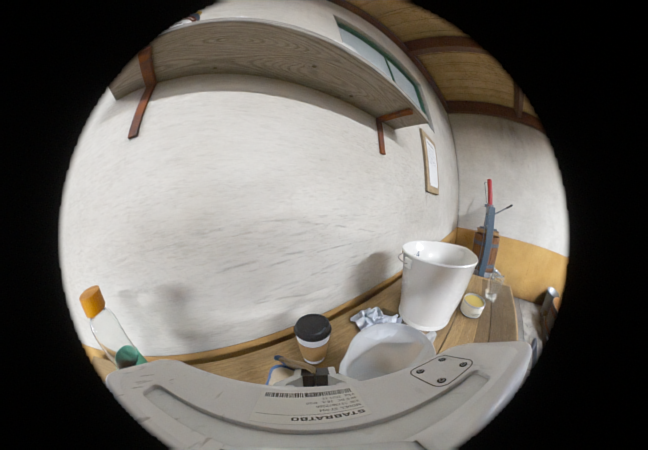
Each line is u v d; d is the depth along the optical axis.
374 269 0.526
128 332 0.126
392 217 0.538
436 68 0.658
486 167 1.175
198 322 0.240
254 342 0.317
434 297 0.268
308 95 0.281
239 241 0.273
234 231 0.265
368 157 0.420
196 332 0.237
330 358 0.270
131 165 0.122
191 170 0.200
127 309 0.136
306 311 0.390
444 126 1.122
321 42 0.121
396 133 0.497
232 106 0.206
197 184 0.212
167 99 0.121
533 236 0.564
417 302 0.306
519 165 0.596
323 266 0.393
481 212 1.424
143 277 0.168
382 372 0.209
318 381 0.082
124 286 0.137
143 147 0.129
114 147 0.077
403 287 0.365
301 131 0.296
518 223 0.837
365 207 0.443
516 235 0.888
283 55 0.153
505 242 1.083
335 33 0.243
